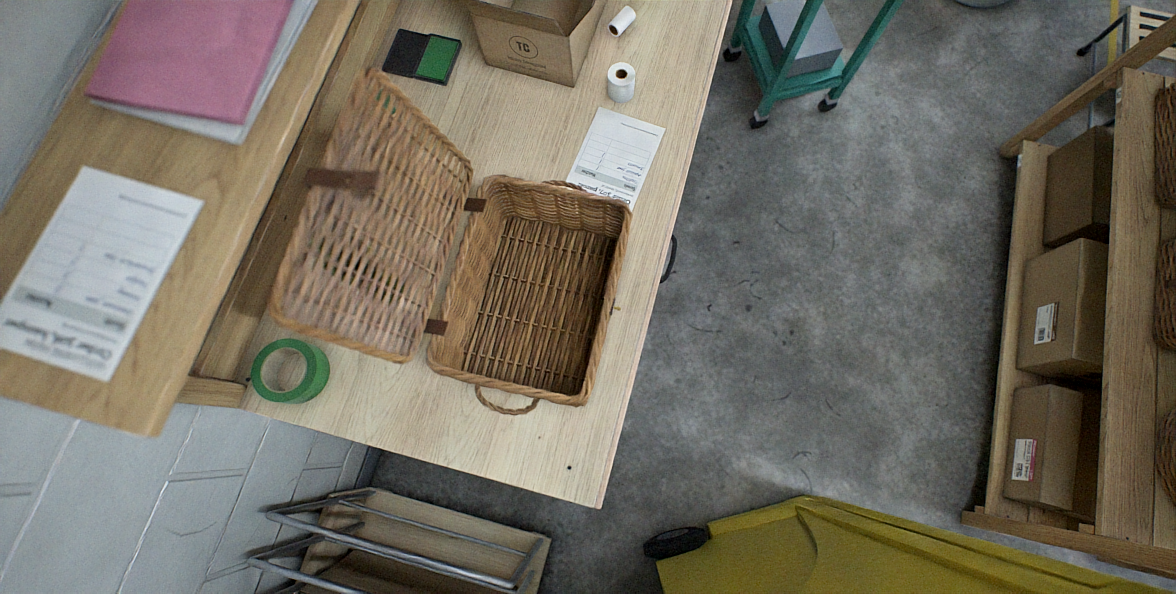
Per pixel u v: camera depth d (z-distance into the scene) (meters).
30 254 0.592
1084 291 1.628
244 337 1.015
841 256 2.033
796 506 1.694
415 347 0.851
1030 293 1.826
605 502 1.819
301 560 1.529
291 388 1.016
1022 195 1.954
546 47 1.072
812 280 2.010
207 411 1.031
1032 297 1.811
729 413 1.891
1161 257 1.461
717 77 2.221
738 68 2.231
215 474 1.102
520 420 1.002
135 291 0.582
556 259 1.067
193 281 0.587
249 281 0.990
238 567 1.257
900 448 1.864
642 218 1.101
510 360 1.023
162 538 1.002
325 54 0.662
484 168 1.127
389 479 1.835
